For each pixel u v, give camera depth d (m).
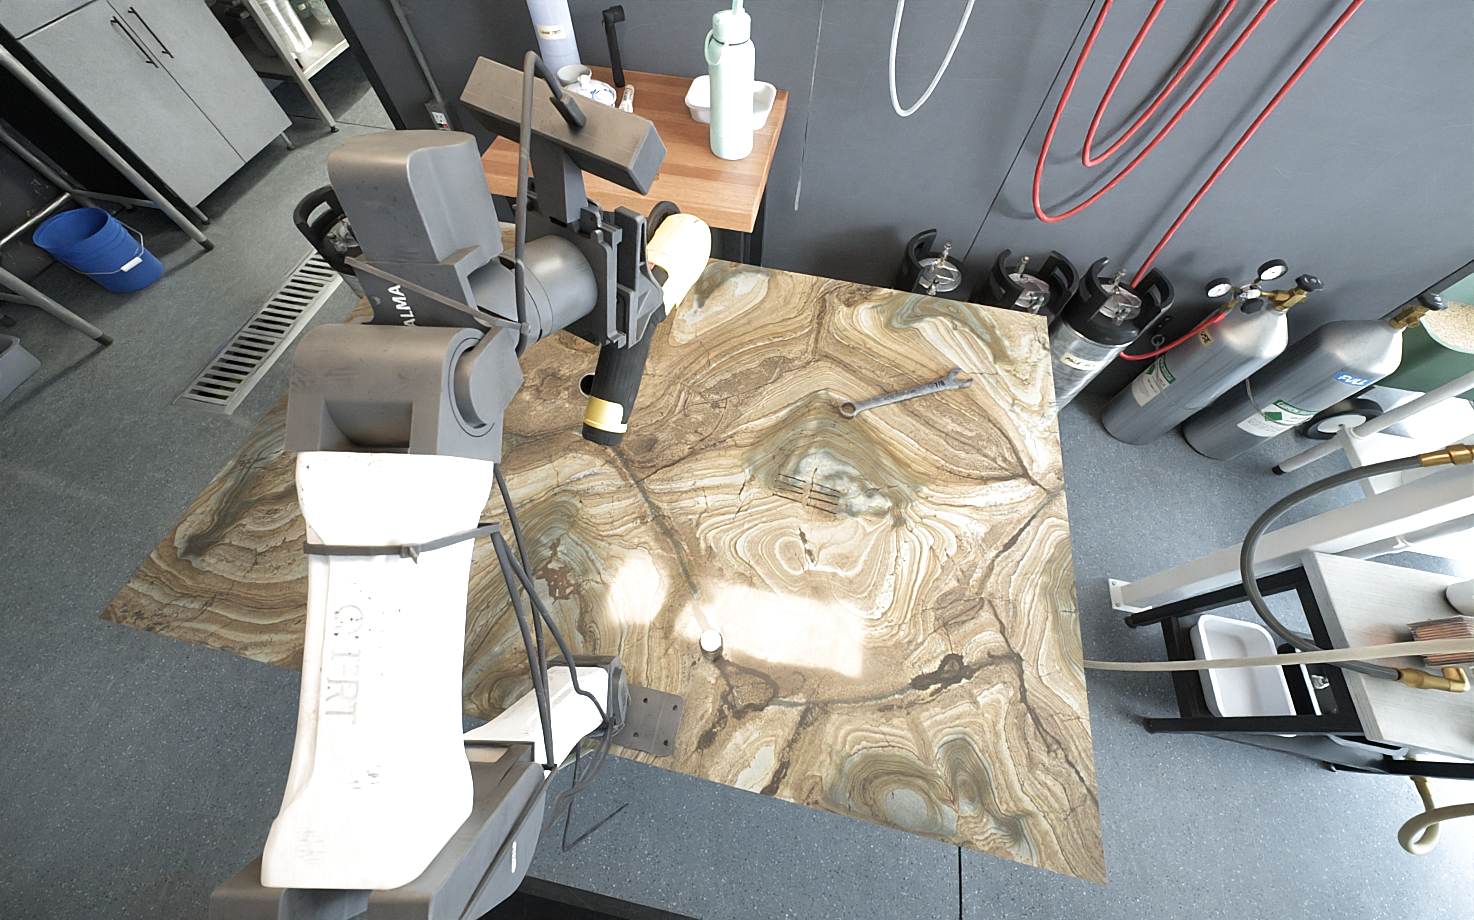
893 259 1.593
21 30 1.644
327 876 0.200
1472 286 1.690
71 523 1.582
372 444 0.232
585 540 0.746
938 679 0.664
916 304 1.001
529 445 0.822
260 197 2.382
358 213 0.219
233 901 0.196
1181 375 1.541
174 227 2.265
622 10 1.106
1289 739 1.237
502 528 0.752
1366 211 1.221
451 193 0.235
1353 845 1.259
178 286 2.089
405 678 0.211
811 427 0.853
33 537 1.558
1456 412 1.933
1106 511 1.691
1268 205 1.251
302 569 0.714
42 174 2.062
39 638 1.417
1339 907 1.199
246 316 2.018
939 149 1.286
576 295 0.328
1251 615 1.533
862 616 0.702
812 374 0.908
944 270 1.419
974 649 0.684
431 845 0.216
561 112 0.267
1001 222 1.421
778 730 0.631
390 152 0.212
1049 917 1.177
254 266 2.157
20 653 1.397
